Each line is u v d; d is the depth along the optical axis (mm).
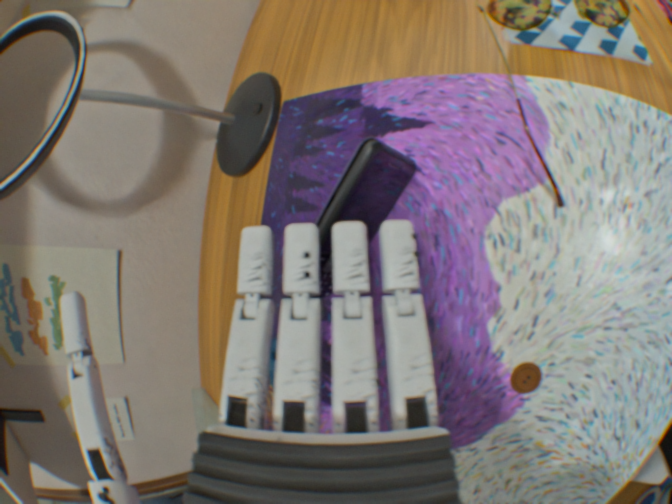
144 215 377
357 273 110
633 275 88
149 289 407
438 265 177
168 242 419
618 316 94
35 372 228
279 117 294
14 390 174
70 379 65
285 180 283
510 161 142
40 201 228
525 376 131
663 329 66
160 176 381
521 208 139
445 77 165
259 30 347
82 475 264
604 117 92
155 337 427
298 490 53
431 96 174
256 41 349
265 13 341
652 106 58
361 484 54
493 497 130
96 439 55
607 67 78
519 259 141
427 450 59
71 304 82
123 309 374
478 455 147
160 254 412
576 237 116
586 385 103
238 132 318
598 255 106
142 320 404
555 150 121
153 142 355
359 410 84
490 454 141
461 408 161
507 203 145
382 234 116
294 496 50
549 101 117
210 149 434
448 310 172
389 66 196
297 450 62
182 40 320
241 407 85
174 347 460
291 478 55
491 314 153
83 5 138
